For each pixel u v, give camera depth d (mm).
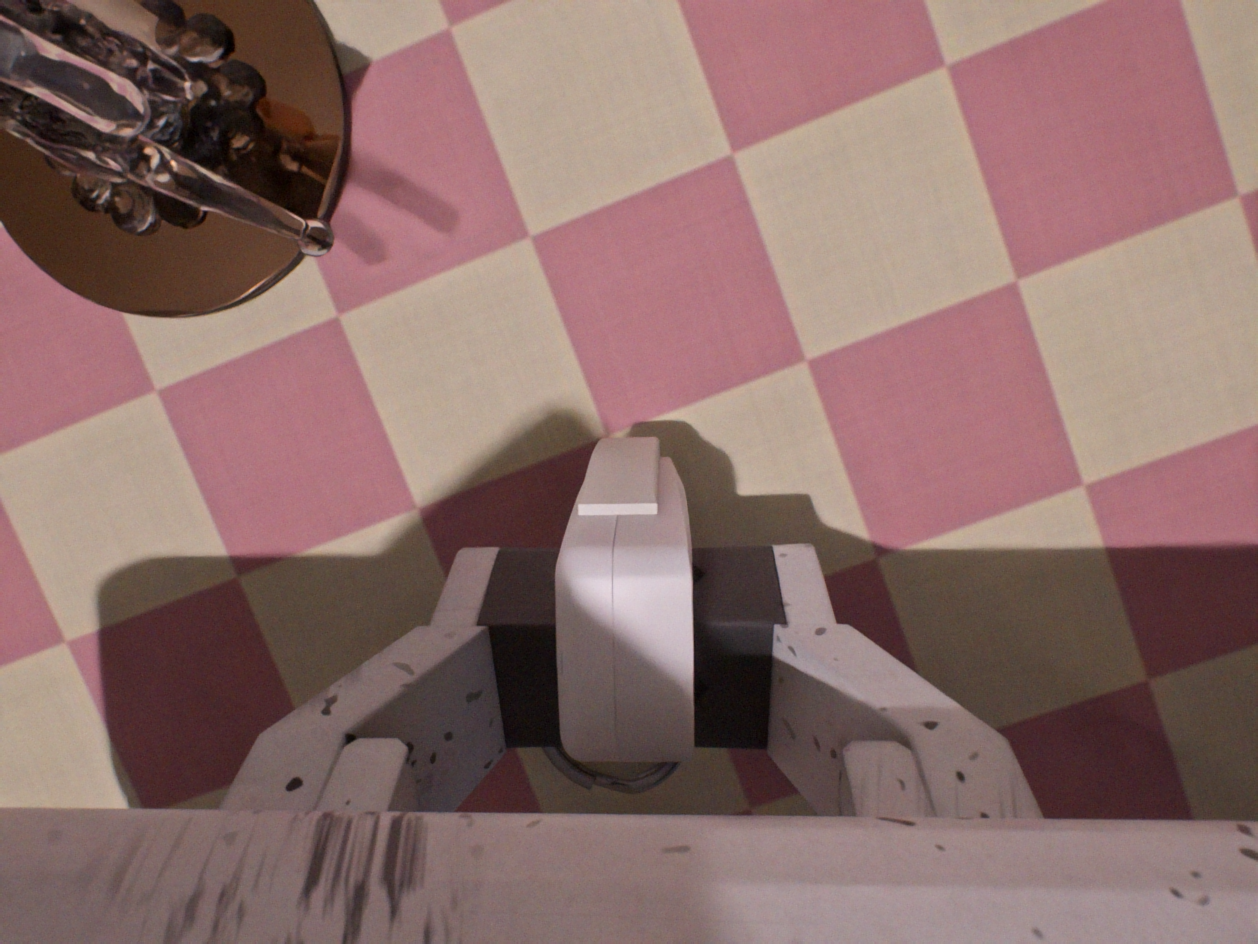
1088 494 134
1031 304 131
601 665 77
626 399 137
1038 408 133
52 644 149
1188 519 134
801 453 136
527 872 54
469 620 91
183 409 142
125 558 146
